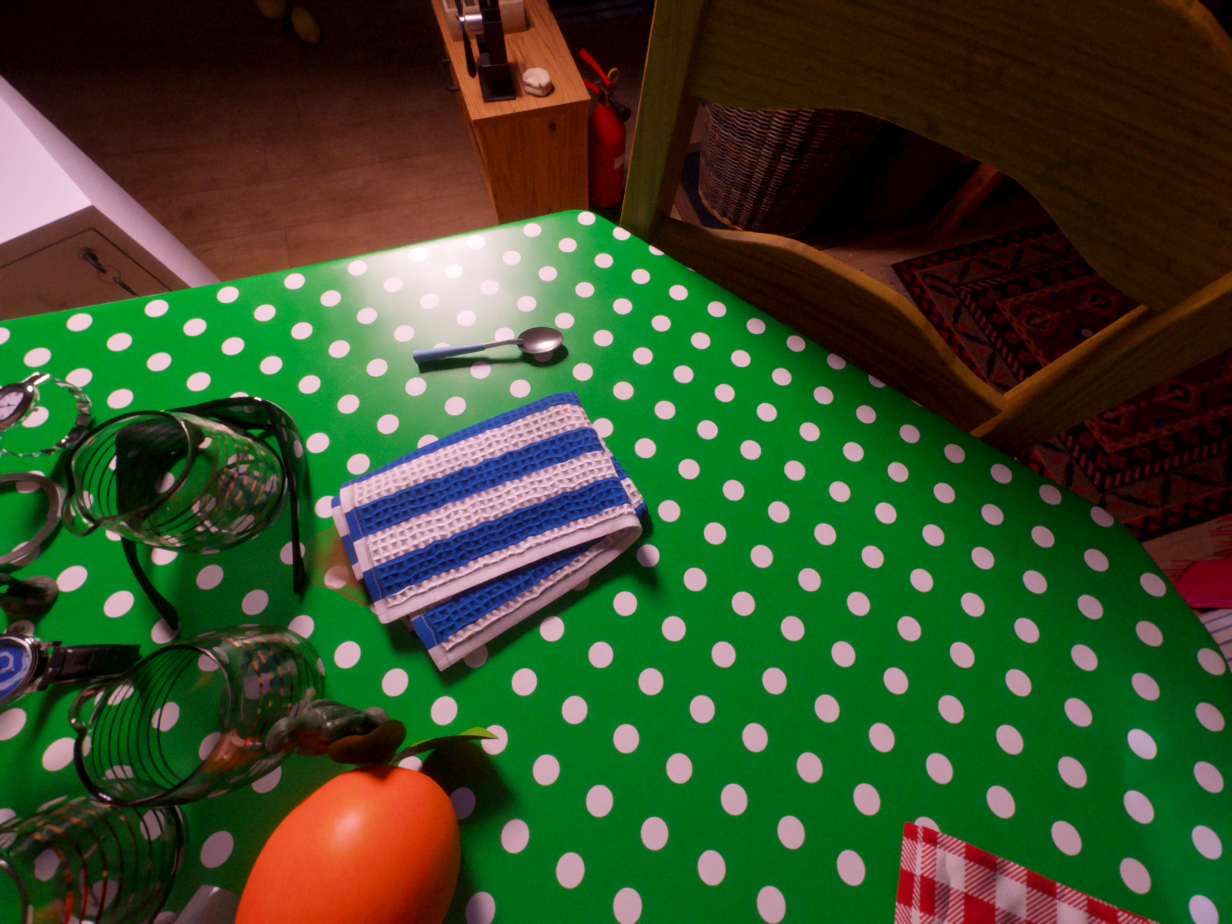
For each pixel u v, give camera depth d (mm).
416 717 327
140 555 356
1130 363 342
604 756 324
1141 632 368
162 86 1566
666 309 451
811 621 359
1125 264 324
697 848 308
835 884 306
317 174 1476
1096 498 1210
